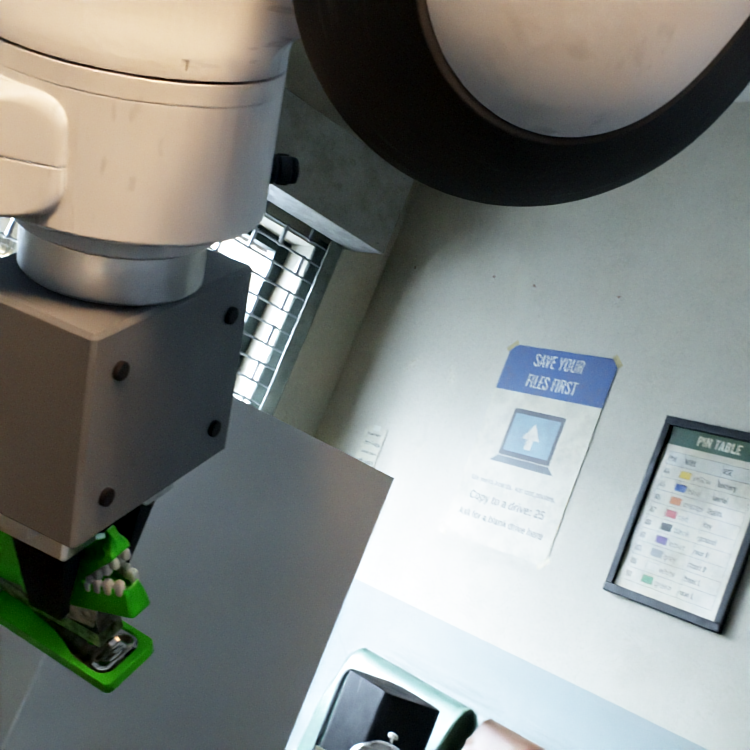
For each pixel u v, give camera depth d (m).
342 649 3.530
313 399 4.021
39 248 0.342
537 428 3.293
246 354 3.784
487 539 3.270
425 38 0.220
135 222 0.317
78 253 0.337
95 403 0.337
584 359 3.265
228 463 0.564
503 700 3.022
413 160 0.250
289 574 0.623
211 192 0.324
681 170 3.280
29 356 0.338
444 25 0.218
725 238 3.076
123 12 0.294
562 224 3.545
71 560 0.389
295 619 0.637
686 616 2.714
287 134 3.500
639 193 3.362
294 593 0.630
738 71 0.241
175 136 0.310
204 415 0.400
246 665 0.613
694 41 0.227
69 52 0.296
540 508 3.173
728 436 2.816
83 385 0.332
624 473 3.017
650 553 2.860
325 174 3.601
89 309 0.339
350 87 0.241
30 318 0.333
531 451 3.276
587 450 3.135
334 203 3.636
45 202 0.311
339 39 0.234
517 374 3.434
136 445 0.366
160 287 0.348
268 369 3.886
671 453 2.927
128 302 0.345
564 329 3.369
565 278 3.446
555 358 3.347
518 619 3.086
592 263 3.390
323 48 0.240
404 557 3.487
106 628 0.423
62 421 0.340
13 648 0.514
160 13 0.297
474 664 3.137
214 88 0.309
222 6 0.304
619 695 2.783
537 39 0.218
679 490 2.869
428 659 3.263
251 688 0.621
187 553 0.557
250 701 0.623
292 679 0.648
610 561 2.945
